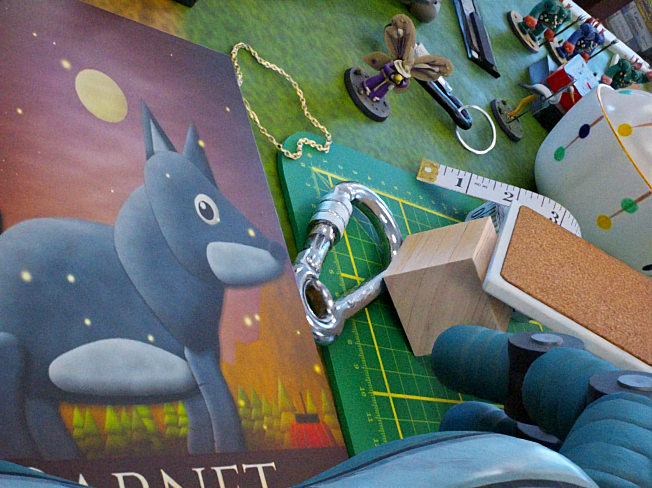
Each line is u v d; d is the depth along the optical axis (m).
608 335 0.335
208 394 0.259
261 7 0.436
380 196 0.425
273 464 0.265
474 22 0.629
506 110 0.606
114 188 0.271
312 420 0.287
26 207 0.242
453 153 0.518
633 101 0.532
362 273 0.383
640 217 0.511
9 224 0.236
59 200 0.252
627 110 0.526
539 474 0.078
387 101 0.479
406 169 0.466
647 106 0.528
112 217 0.265
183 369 0.257
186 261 0.279
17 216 0.239
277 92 0.409
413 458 0.078
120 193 0.272
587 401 0.121
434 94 0.515
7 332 0.220
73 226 0.252
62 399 0.222
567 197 0.534
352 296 0.353
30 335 0.224
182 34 0.376
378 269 0.394
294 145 0.392
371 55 0.464
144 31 0.319
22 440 0.208
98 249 0.255
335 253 0.376
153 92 0.306
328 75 0.453
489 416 0.155
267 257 0.309
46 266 0.238
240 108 0.340
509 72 0.659
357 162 0.425
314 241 0.350
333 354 0.343
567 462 0.082
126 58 0.304
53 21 0.286
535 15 0.704
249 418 0.267
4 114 0.252
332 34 0.478
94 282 0.248
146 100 0.301
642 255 0.528
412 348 0.380
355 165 0.422
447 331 0.151
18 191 0.243
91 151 0.271
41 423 0.214
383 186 0.432
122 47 0.305
